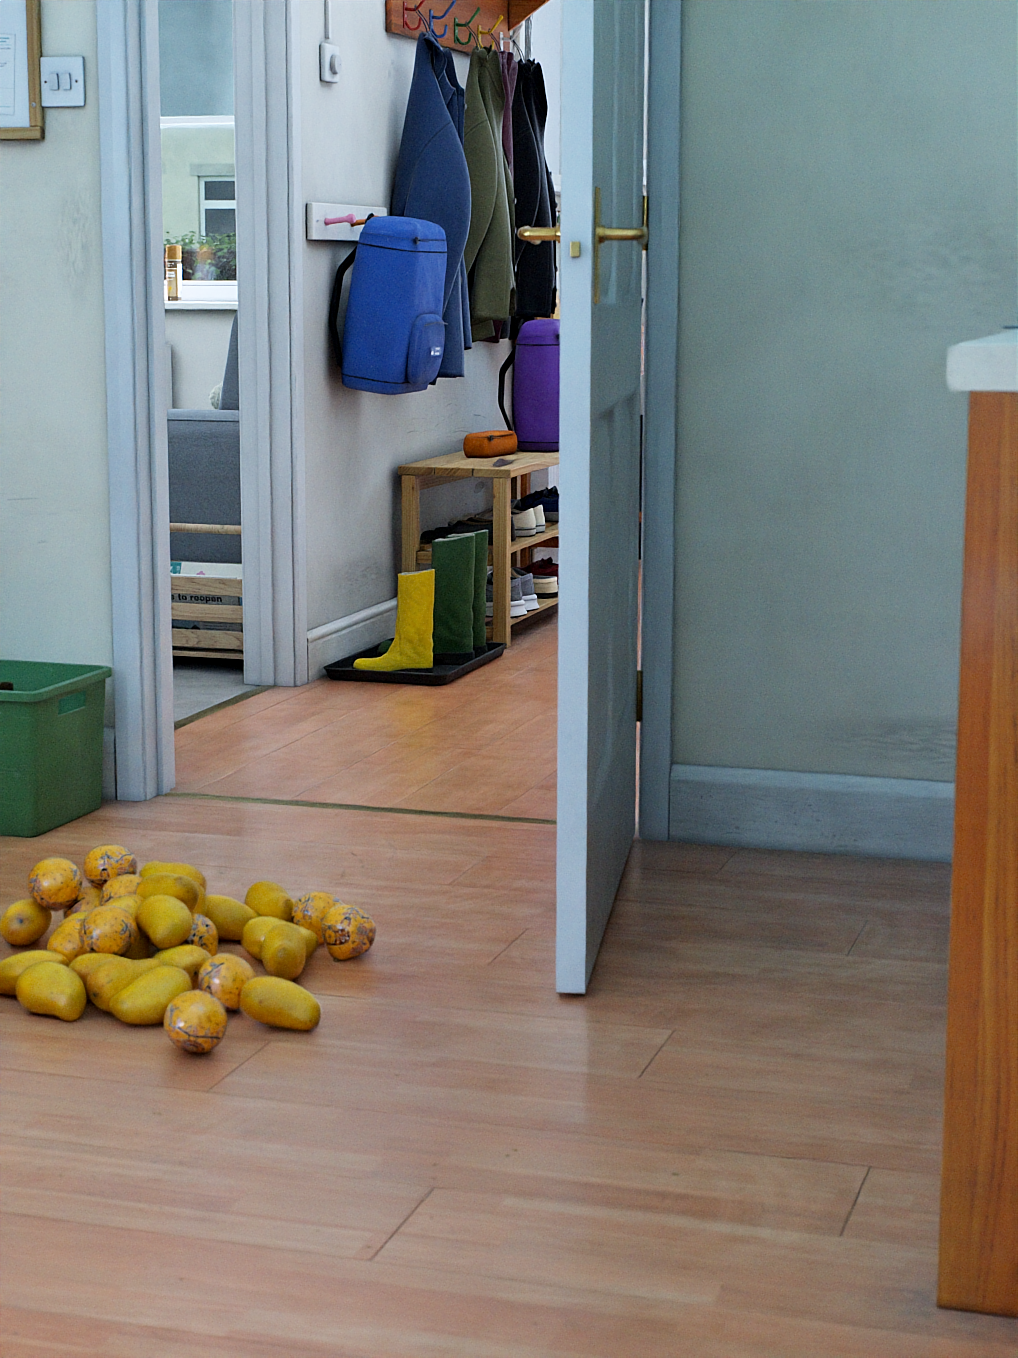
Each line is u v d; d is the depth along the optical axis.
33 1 4.164
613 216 3.415
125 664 4.328
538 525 6.450
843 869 3.887
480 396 6.815
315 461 5.621
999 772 2.145
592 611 3.159
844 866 3.907
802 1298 2.267
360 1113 2.759
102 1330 2.194
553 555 7.582
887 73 3.772
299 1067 2.917
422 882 3.796
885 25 3.761
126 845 4.034
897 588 3.902
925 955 3.401
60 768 4.143
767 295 3.886
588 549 3.086
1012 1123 2.194
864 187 3.812
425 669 5.643
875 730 3.951
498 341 6.757
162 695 4.384
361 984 3.256
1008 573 2.113
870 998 3.199
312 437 5.594
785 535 3.942
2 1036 3.031
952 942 2.183
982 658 2.132
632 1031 3.058
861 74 3.784
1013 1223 2.210
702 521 3.980
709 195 3.887
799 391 3.896
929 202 3.785
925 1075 2.895
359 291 5.581
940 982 3.273
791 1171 2.586
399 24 5.954
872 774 3.965
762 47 3.823
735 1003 3.176
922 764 3.937
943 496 3.855
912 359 3.834
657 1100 2.805
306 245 5.496
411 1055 2.963
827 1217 2.460
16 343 4.302
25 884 3.776
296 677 5.564
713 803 4.039
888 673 3.929
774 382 3.906
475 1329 2.198
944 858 3.936
